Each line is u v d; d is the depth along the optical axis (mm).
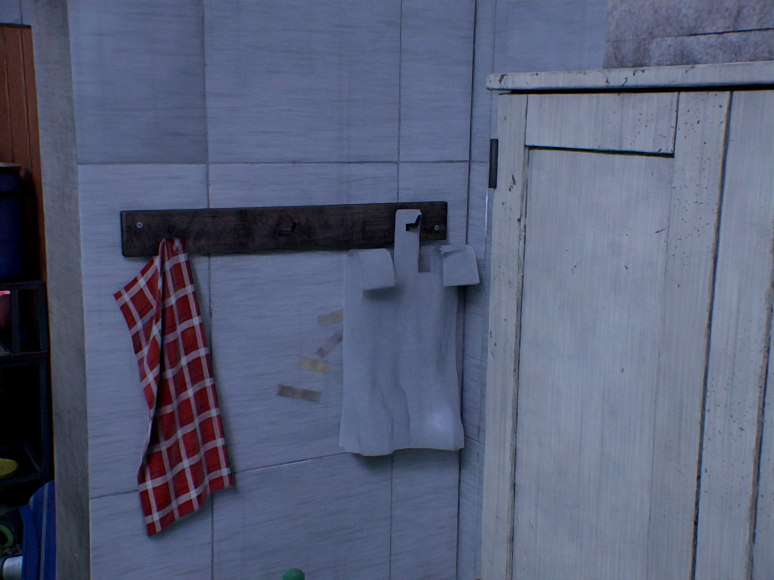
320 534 1567
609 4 888
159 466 1382
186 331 1369
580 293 944
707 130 793
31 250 4797
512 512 1065
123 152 1317
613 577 938
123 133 1313
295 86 1419
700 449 827
